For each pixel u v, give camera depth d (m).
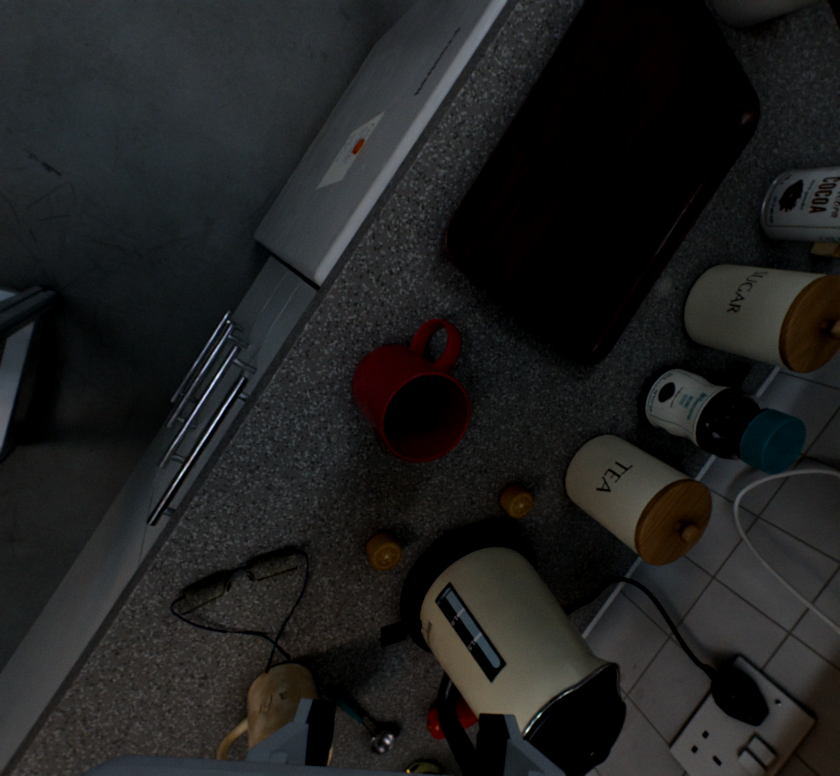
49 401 1.185
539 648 0.468
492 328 0.531
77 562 1.137
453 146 0.453
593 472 0.600
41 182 1.052
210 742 0.563
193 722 0.546
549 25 0.451
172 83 1.082
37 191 1.054
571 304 0.554
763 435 0.513
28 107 1.008
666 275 0.601
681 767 0.604
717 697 0.581
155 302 1.203
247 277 1.265
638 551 0.542
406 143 0.500
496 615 0.505
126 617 0.478
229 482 0.474
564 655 0.462
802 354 0.533
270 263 1.075
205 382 0.981
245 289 1.272
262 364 0.691
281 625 0.549
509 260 0.507
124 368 1.223
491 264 0.501
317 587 0.552
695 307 0.612
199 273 1.220
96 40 1.015
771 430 0.509
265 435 0.473
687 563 0.706
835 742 0.521
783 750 0.539
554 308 0.547
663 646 0.679
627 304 0.578
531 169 0.484
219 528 0.485
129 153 1.092
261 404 0.462
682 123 0.534
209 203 1.180
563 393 0.598
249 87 1.137
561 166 0.495
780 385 0.726
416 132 0.500
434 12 0.727
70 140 1.048
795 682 0.563
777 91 0.575
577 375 0.597
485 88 0.447
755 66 0.552
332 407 0.490
